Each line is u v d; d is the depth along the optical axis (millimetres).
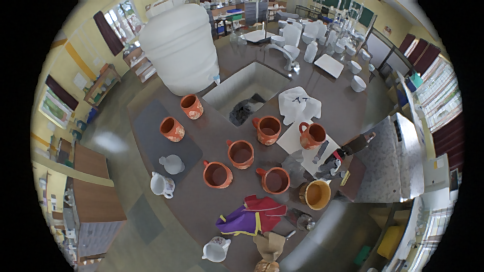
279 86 777
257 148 489
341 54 844
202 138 511
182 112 570
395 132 494
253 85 907
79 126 1454
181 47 348
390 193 436
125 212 1051
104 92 2017
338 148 460
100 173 1002
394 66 1630
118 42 1573
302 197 366
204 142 504
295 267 842
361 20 2466
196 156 477
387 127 578
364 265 392
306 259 875
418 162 305
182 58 397
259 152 483
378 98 1810
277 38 769
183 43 339
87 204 446
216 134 517
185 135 515
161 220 1082
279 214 378
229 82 719
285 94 561
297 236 349
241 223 368
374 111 1645
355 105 576
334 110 557
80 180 497
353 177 669
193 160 471
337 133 505
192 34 336
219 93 722
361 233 880
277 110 556
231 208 404
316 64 677
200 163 470
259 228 356
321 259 841
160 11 210
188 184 437
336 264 755
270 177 437
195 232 362
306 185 382
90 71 1226
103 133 1626
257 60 721
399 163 418
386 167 538
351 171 688
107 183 1060
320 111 504
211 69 553
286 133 510
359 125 521
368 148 804
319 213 377
